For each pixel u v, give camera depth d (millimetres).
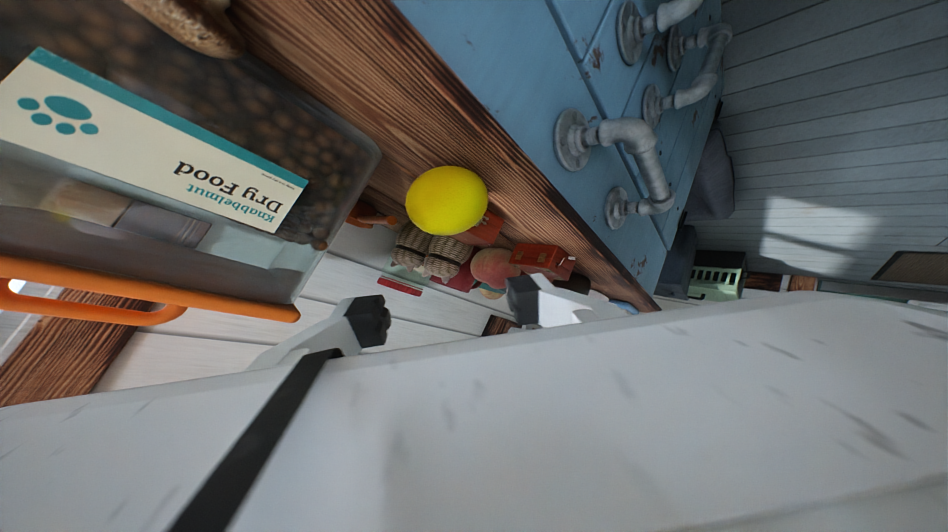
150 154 139
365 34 122
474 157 193
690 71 465
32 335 314
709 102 592
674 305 1921
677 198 545
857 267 1317
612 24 271
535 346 54
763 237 1331
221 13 123
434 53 135
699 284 1586
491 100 183
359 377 50
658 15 263
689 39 370
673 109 438
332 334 83
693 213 1155
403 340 674
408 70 134
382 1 115
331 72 154
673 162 487
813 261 1390
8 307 141
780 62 636
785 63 635
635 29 279
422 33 144
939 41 523
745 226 1292
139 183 138
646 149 222
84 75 122
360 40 126
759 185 1019
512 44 187
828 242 1207
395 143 211
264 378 53
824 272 1457
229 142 157
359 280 576
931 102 617
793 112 733
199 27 115
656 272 529
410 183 283
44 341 320
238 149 160
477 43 168
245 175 164
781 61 634
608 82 284
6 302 140
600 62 267
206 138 151
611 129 218
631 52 296
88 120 125
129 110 132
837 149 791
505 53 184
